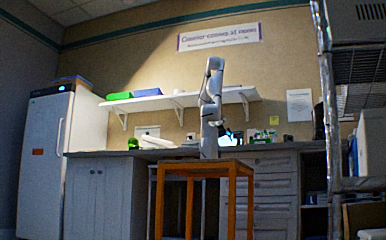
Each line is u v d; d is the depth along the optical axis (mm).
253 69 2949
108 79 3563
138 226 2432
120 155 2467
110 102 3083
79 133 2963
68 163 2684
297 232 1912
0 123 3102
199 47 3216
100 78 3613
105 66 3628
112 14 3802
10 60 3243
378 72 1085
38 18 3636
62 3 3544
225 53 3094
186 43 3286
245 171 1678
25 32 3444
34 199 2769
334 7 975
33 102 3063
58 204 2644
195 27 3294
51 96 2973
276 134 2735
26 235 2721
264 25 3009
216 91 1873
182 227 2852
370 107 1479
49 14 3756
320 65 1743
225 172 1896
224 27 3165
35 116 3002
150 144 2966
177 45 3321
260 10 3062
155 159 2584
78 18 3890
